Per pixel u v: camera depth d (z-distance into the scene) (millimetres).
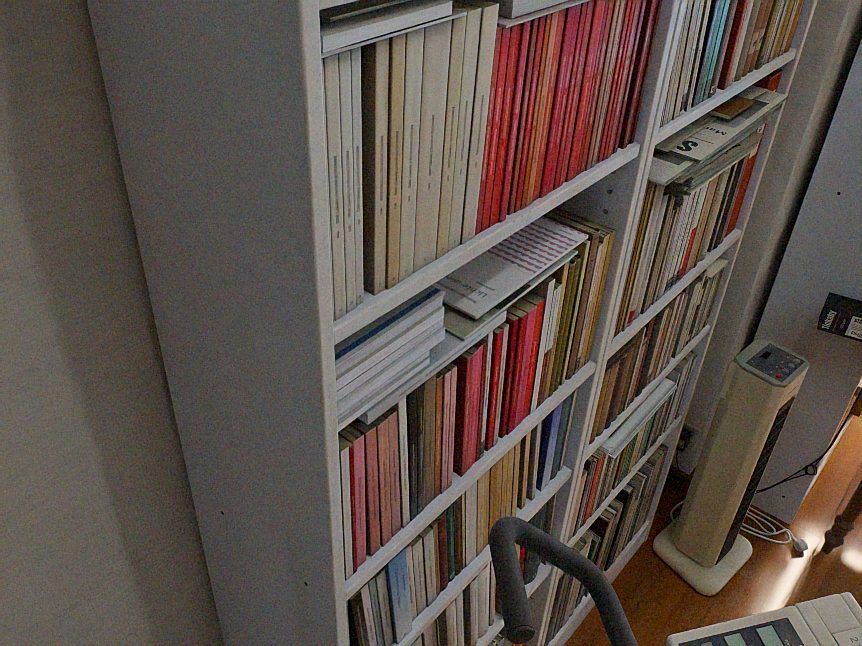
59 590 970
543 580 1640
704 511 2082
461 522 1159
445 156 728
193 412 927
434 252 782
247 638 1175
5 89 678
